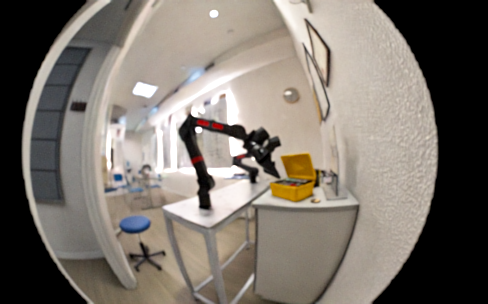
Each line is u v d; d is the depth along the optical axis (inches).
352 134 14.01
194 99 137.61
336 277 7.92
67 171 18.34
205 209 19.70
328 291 7.02
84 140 16.18
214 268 13.04
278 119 81.27
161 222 70.77
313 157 67.14
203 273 30.44
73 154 21.67
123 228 26.77
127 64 66.73
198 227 14.58
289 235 16.70
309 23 12.10
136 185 200.34
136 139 259.96
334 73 14.78
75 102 20.36
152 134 219.34
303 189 18.67
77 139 23.48
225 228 67.42
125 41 19.36
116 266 14.20
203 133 120.14
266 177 85.86
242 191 30.98
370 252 3.53
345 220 11.45
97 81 17.28
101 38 20.05
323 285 9.65
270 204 19.23
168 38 57.00
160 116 177.71
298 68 69.92
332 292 5.54
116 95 103.58
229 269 33.04
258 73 89.58
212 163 104.55
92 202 15.87
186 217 16.23
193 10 38.56
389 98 3.21
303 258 14.30
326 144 47.31
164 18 38.81
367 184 8.78
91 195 16.09
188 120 21.43
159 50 65.97
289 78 74.85
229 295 20.11
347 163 17.96
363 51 3.94
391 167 4.07
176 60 82.70
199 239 54.99
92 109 17.38
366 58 4.10
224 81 109.99
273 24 50.87
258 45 64.55
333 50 10.42
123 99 117.80
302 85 69.68
